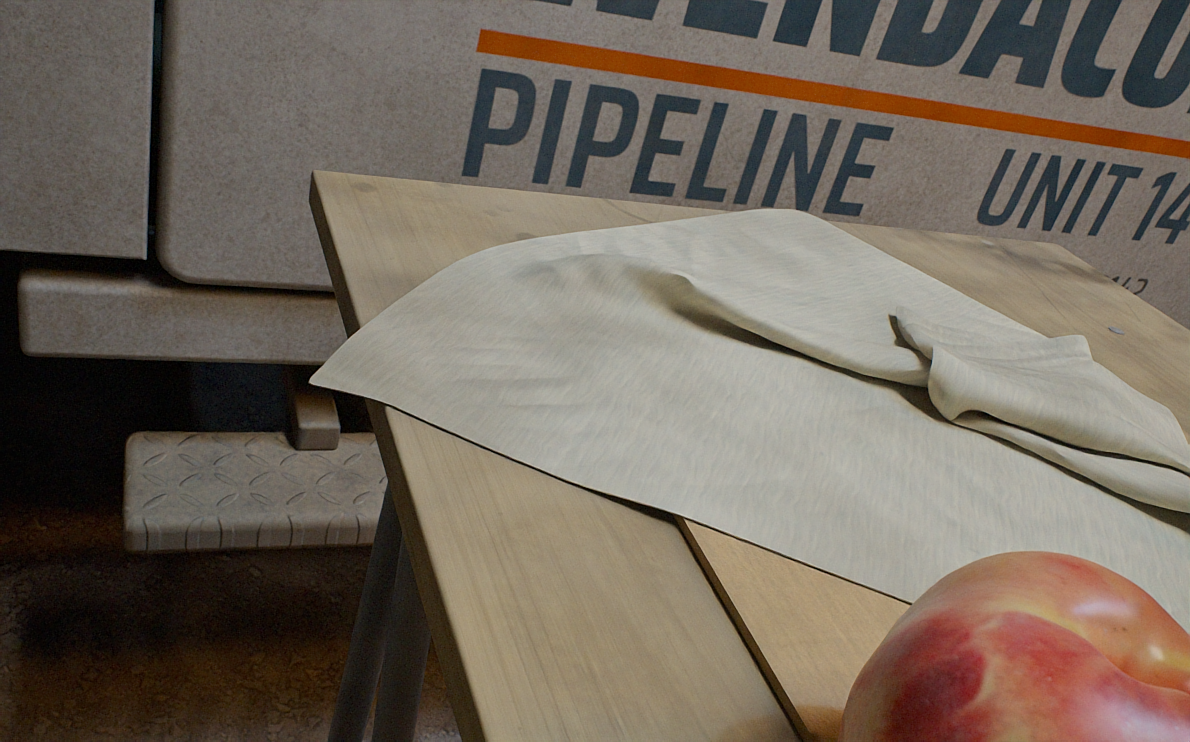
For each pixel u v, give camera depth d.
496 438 0.373
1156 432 0.485
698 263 0.556
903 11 0.912
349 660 0.626
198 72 0.763
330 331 0.926
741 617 0.316
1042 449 0.442
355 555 1.485
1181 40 1.025
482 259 0.499
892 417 0.447
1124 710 0.197
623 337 0.459
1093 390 0.478
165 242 0.828
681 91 0.890
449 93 0.829
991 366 0.486
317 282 0.885
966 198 1.052
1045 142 1.044
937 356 0.457
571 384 0.414
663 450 0.383
